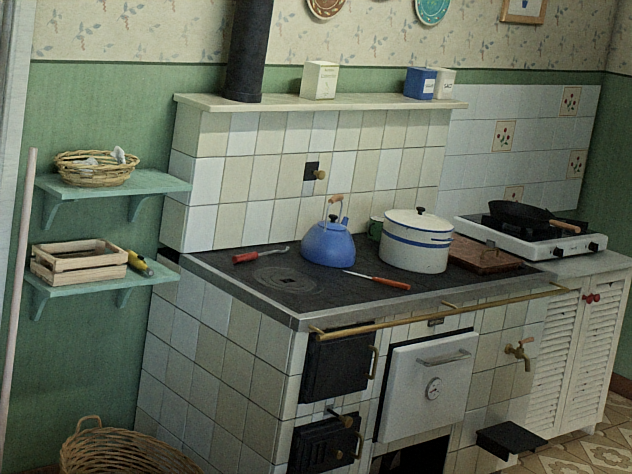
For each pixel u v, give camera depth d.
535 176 4.579
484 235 4.026
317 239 3.384
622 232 4.659
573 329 3.927
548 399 3.948
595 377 4.107
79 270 3.042
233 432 3.093
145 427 3.463
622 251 4.658
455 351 3.276
